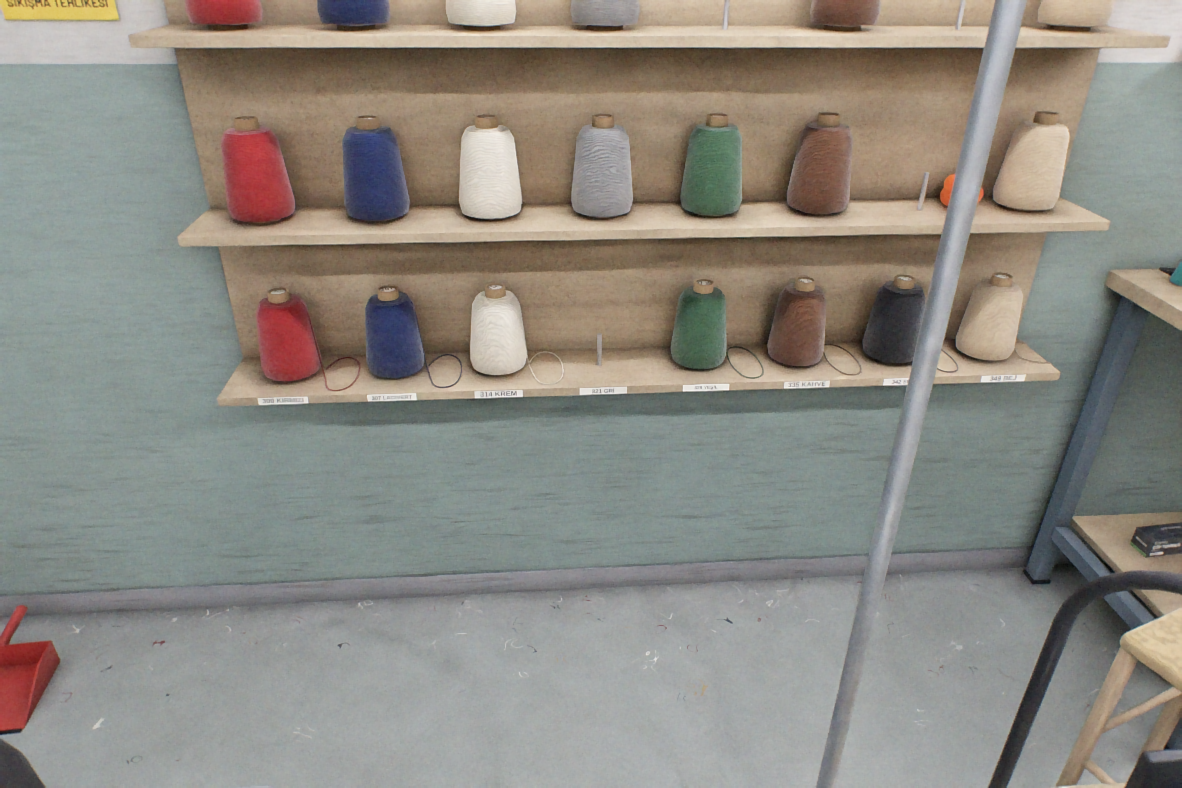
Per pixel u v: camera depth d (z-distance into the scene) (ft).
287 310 5.413
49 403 6.095
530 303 5.944
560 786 5.665
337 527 6.860
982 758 5.888
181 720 6.111
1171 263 6.266
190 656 6.652
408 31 4.629
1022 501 7.318
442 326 5.978
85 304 5.745
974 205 1.581
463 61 5.111
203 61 4.995
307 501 6.708
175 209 5.473
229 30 4.591
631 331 6.119
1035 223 5.308
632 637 6.874
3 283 5.626
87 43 4.949
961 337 6.048
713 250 5.856
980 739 6.028
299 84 5.101
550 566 7.253
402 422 6.414
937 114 5.508
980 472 7.118
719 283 5.985
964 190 1.565
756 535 7.266
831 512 7.205
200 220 5.189
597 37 4.553
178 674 6.490
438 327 5.979
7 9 4.821
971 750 5.945
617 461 6.758
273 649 6.724
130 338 5.895
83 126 5.176
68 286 5.672
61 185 5.340
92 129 5.189
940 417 6.799
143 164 5.317
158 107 5.156
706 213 5.252
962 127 5.564
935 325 1.702
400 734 6.021
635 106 5.326
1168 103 5.656
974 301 5.910
